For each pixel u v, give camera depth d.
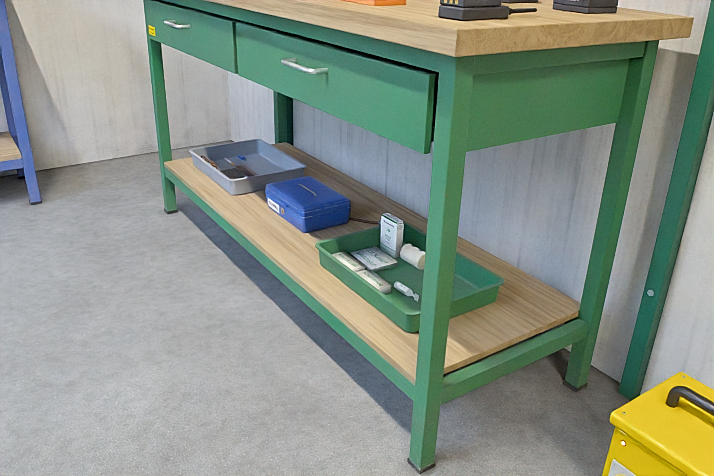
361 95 1.185
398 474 1.322
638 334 1.491
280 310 1.896
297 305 1.924
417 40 0.971
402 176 2.216
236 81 3.235
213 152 2.436
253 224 1.925
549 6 1.285
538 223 1.735
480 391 1.575
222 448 1.377
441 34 0.924
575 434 1.441
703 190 1.322
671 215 1.355
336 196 1.925
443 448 1.394
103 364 1.633
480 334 1.416
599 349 1.649
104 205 2.589
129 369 1.618
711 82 1.220
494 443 1.411
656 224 1.433
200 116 3.310
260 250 1.803
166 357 1.669
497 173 1.826
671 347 1.467
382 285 1.554
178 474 1.305
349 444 1.399
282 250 1.771
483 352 1.359
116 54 2.963
